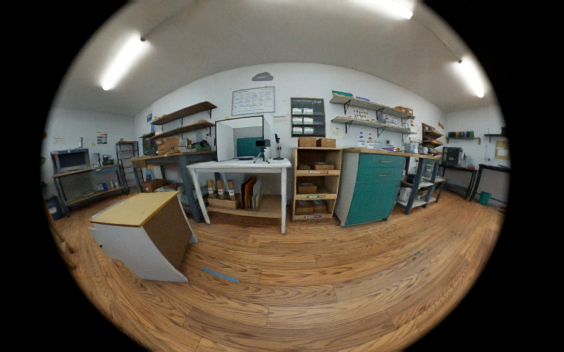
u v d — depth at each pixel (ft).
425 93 2.232
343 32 1.385
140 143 5.164
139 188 3.447
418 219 2.029
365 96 3.536
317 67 3.457
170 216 1.524
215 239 2.551
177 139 3.448
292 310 0.793
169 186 3.596
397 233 1.933
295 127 4.185
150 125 4.744
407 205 2.636
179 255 1.307
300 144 3.103
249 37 1.974
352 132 4.038
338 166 3.127
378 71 2.707
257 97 4.040
